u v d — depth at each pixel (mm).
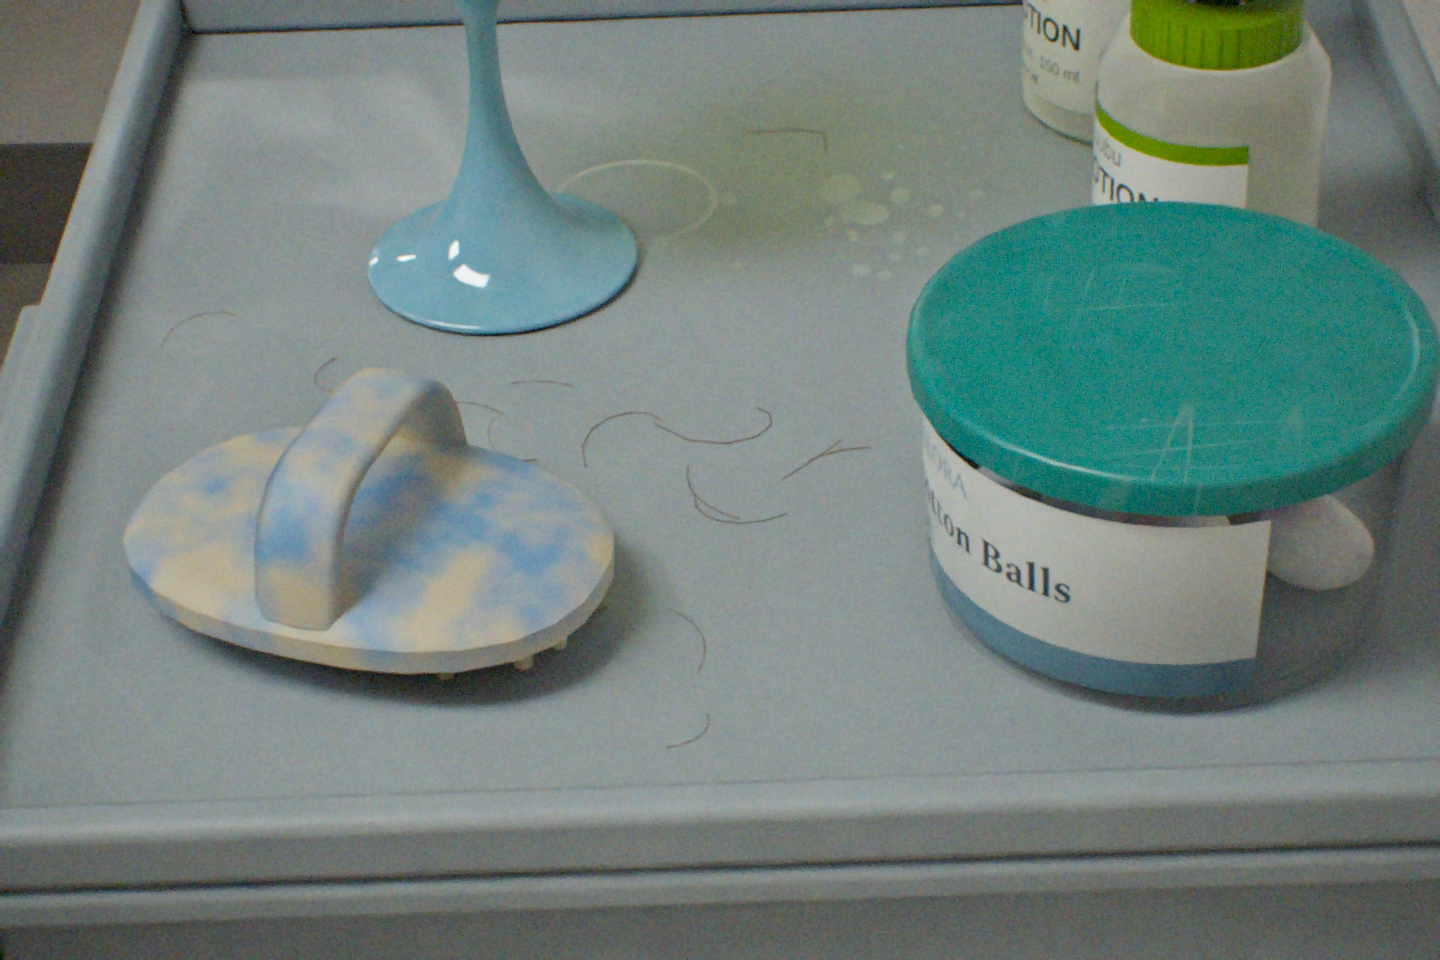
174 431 796
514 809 641
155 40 945
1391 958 675
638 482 769
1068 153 901
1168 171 793
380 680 707
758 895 652
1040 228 729
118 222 871
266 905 652
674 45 967
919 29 971
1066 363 681
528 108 936
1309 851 649
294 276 858
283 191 899
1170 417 662
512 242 836
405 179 902
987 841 644
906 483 764
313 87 952
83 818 643
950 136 912
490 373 813
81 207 859
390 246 861
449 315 830
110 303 850
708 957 673
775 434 785
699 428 788
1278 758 673
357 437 693
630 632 718
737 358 815
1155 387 671
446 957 672
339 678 708
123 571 746
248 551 704
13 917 653
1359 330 688
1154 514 645
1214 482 640
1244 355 681
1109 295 704
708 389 803
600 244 854
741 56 960
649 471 773
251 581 697
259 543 686
